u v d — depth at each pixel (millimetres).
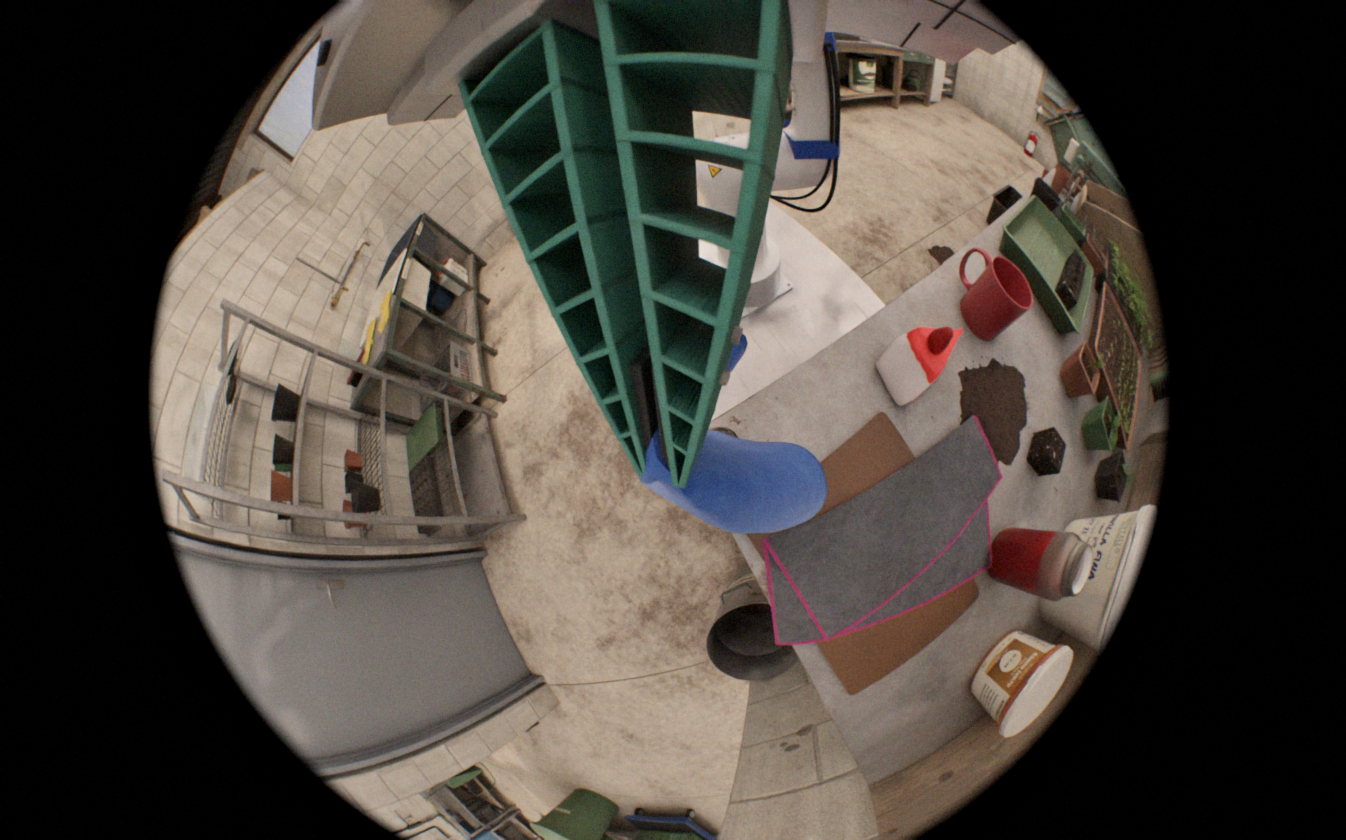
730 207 293
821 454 286
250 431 330
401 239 1545
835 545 247
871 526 238
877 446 262
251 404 357
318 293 864
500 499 1359
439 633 853
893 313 292
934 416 245
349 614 495
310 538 465
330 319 953
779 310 455
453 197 1608
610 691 979
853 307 412
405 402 1406
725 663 574
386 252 1574
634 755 782
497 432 1622
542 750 886
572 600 1190
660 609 1062
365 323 1247
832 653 207
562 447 1433
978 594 150
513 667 1054
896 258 1105
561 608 1194
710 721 792
